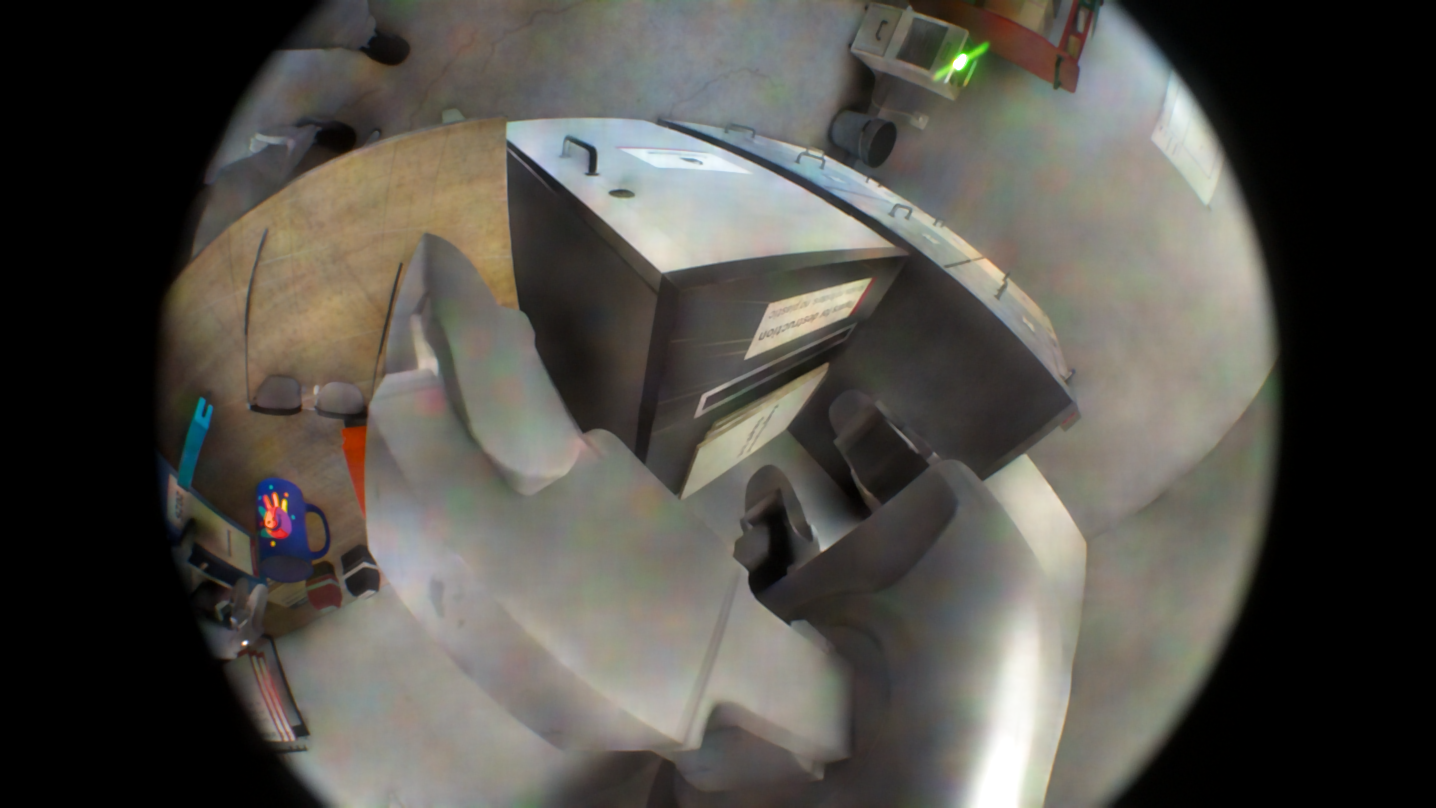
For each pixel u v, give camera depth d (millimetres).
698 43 660
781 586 71
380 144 104
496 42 366
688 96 819
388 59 200
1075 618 748
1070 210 779
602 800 279
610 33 512
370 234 143
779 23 685
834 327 479
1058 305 1012
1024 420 455
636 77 675
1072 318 971
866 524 65
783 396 510
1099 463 989
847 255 346
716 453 494
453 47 304
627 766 369
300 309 119
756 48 755
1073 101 463
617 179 336
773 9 623
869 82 1109
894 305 593
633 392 336
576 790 302
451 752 257
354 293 159
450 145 146
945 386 569
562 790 293
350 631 305
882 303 612
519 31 376
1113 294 748
